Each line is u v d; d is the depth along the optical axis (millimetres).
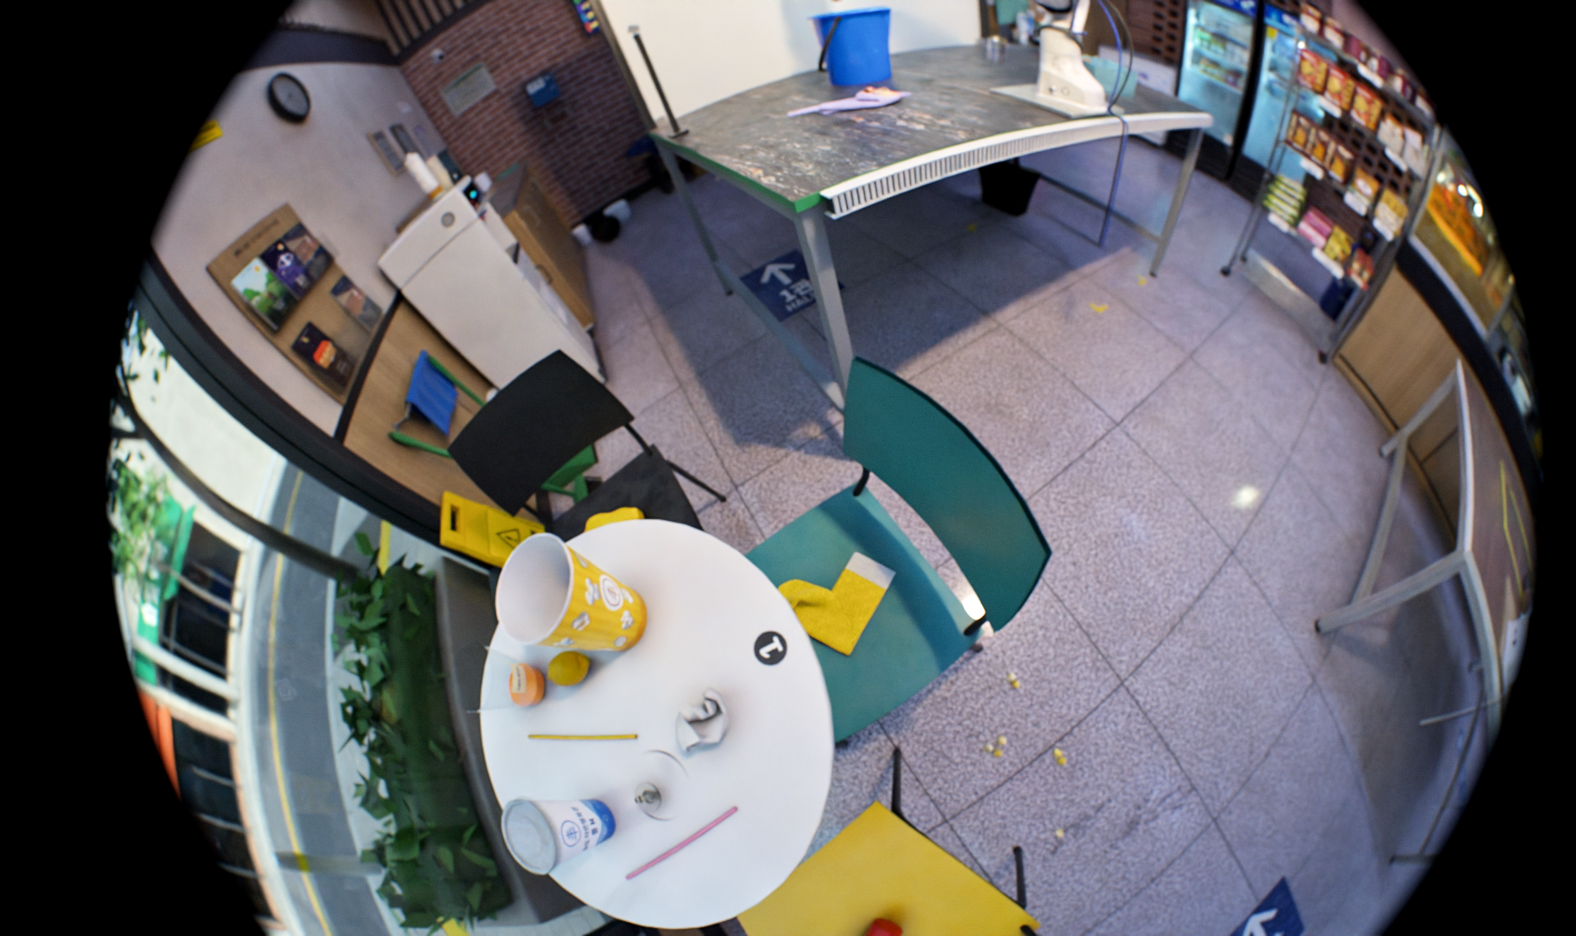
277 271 358
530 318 1415
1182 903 525
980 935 421
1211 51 1140
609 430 906
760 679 468
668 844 383
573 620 383
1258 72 896
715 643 498
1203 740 770
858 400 608
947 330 1604
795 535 831
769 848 370
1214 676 844
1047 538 1165
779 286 1937
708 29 972
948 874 494
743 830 384
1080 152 2281
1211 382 1262
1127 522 1125
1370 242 714
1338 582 782
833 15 770
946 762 947
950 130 679
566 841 303
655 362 1863
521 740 470
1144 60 1670
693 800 409
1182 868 594
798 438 1498
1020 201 1826
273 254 331
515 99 1827
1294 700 696
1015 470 1283
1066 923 625
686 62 1054
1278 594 869
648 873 364
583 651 522
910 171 620
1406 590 367
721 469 1502
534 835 324
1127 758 825
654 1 785
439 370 1053
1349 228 1191
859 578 774
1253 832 548
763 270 2033
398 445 827
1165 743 808
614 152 2673
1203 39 1108
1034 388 1407
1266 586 896
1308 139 585
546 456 859
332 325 609
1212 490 1089
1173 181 1997
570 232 2909
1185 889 549
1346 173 491
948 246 1868
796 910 504
